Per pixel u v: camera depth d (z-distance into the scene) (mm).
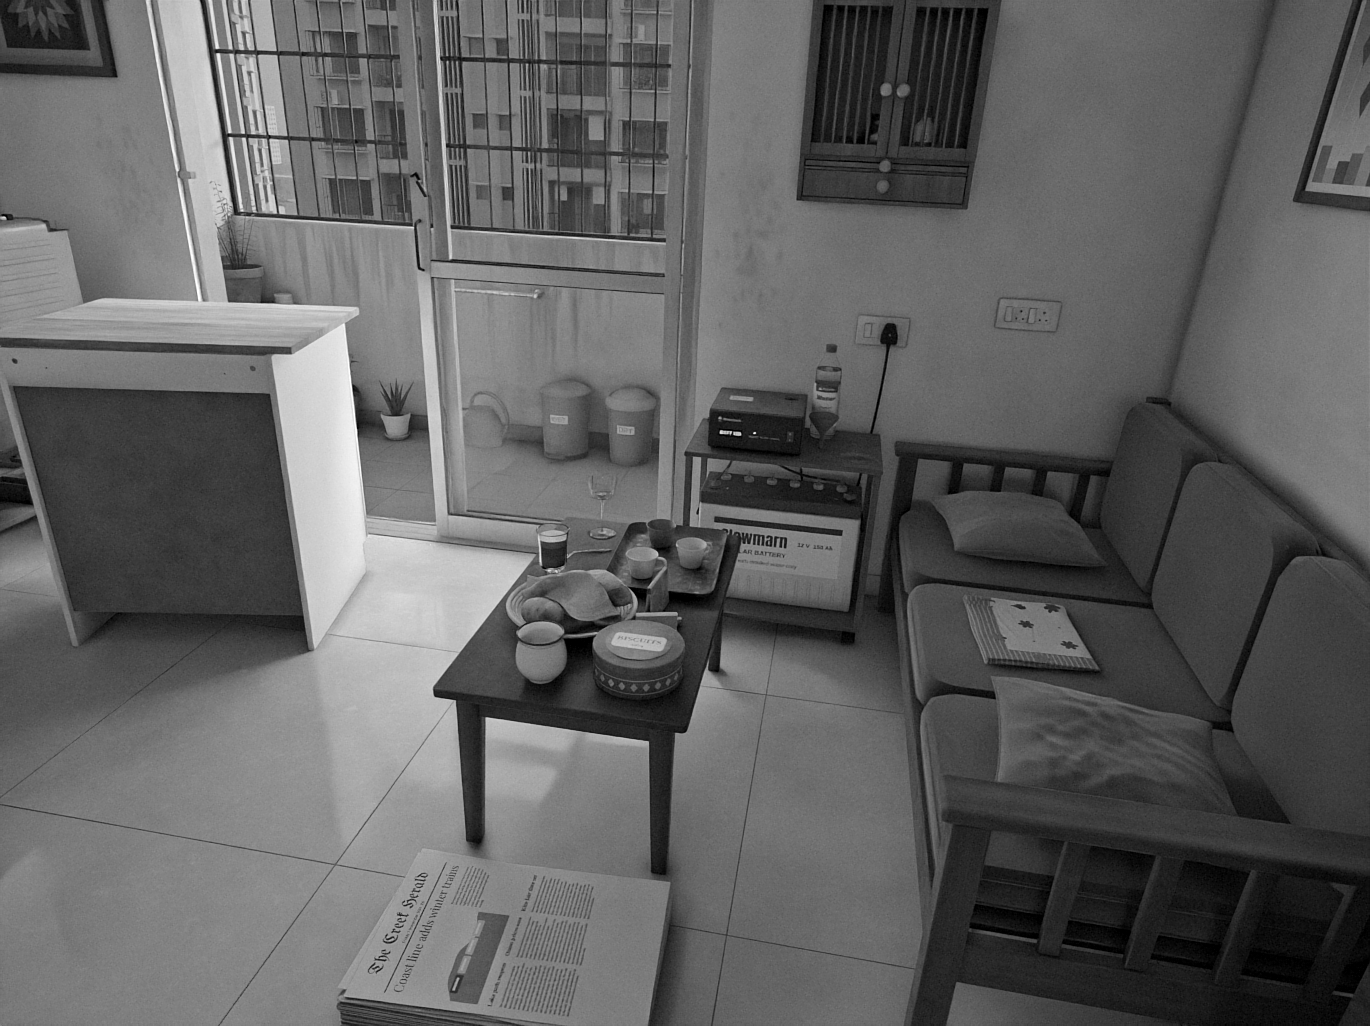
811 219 2645
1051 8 2334
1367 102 1764
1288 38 2145
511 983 1527
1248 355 2172
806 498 2710
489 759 2195
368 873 1846
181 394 2313
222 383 2287
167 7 2807
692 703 1739
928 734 1722
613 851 1931
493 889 1715
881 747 2303
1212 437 2323
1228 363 2277
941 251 2614
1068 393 2706
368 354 4446
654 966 1571
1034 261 2580
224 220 4272
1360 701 1327
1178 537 2052
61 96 2914
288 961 1645
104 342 2254
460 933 1618
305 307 2758
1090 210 2502
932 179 2344
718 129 2594
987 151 2491
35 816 1956
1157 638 2064
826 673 2614
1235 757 1666
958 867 1289
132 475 2397
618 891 1723
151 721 2278
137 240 3066
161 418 2337
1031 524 2368
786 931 1754
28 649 2558
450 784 2106
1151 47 2328
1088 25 2334
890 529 2851
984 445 2815
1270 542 1662
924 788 1684
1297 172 2031
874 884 1875
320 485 2630
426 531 3405
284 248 4307
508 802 2058
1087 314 2610
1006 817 1235
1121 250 2527
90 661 2515
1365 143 1756
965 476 2865
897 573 2551
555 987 1524
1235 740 1725
